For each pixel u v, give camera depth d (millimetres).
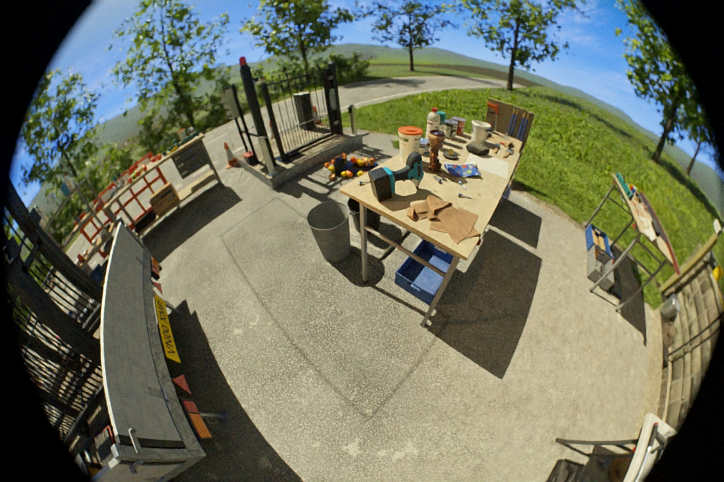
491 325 1182
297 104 3145
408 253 958
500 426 739
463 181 898
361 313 1329
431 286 1416
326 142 2903
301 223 1954
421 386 989
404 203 800
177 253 1791
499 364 1000
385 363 1100
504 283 1380
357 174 2471
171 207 2129
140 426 214
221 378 999
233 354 1124
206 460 575
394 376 1044
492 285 1382
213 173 2621
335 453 746
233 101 1926
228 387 965
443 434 780
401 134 905
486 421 782
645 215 702
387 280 1488
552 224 1767
